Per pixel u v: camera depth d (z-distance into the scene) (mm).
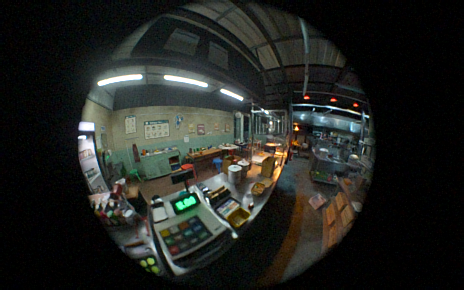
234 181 911
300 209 952
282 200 1365
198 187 814
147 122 1940
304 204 1022
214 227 311
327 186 1118
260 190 738
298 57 714
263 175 1070
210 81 2605
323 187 1178
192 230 263
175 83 2217
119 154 1215
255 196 707
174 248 129
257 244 573
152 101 1935
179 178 421
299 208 987
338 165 885
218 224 333
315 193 1150
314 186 1396
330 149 1388
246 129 9871
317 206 731
